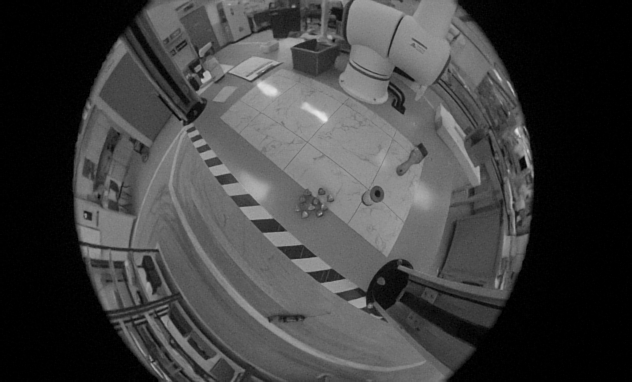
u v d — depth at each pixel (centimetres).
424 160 36.2
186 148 143.8
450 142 35.1
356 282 28.1
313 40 43.4
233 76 54.4
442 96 47.9
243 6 156.8
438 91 48.3
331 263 30.0
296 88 46.2
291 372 60.5
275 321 82.2
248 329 82.6
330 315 87.4
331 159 37.0
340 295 27.3
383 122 40.4
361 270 28.9
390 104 43.6
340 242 31.3
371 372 47.8
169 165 139.3
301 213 32.8
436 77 16.0
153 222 115.3
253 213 34.1
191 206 120.0
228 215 116.2
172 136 157.0
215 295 93.1
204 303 88.7
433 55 11.5
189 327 61.1
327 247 31.1
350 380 46.6
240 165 38.1
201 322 79.1
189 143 145.7
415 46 13.7
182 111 42.6
